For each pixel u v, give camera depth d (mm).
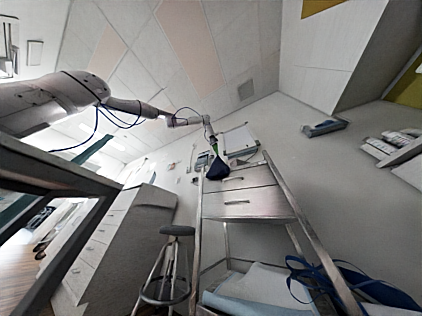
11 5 837
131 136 2742
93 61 1472
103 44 1324
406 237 426
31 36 1082
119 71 1567
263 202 408
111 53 1393
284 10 1020
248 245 680
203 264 744
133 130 2560
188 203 1175
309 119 1031
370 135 700
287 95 1458
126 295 631
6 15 861
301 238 580
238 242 718
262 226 704
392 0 465
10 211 967
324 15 713
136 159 3709
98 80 312
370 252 448
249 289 401
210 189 587
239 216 432
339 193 610
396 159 512
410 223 440
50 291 139
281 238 621
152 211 951
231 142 1311
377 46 584
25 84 196
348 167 659
